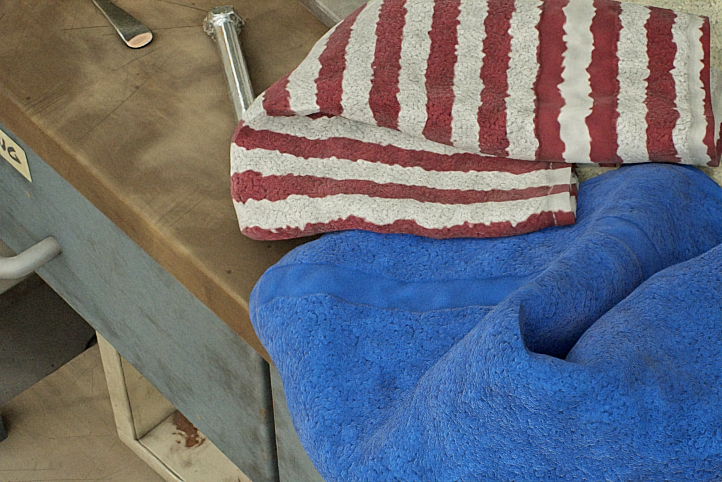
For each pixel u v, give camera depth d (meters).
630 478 0.535
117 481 1.417
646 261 0.604
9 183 0.856
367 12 0.715
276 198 0.665
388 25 0.698
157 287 0.761
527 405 0.526
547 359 0.522
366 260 0.649
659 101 0.663
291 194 0.664
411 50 0.689
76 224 0.805
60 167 0.751
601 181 0.667
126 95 0.758
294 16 0.802
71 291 0.873
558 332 0.562
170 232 0.693
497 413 0.535
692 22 0.693
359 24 0.707
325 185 0.666
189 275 0.694
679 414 0.527
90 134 0.738
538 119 0.661
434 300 0.636
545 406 0.522
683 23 0.691
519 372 0.522
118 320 0.835
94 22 0.798
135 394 1.380
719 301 0.562
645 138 0.649
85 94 0.758
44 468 1.427
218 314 0.692
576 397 0.518
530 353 0.525
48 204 0.823
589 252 0.585
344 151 0.680
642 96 0.666
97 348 1.527
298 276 0.644
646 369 0.530
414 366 0.616
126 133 0.739
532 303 0.545
